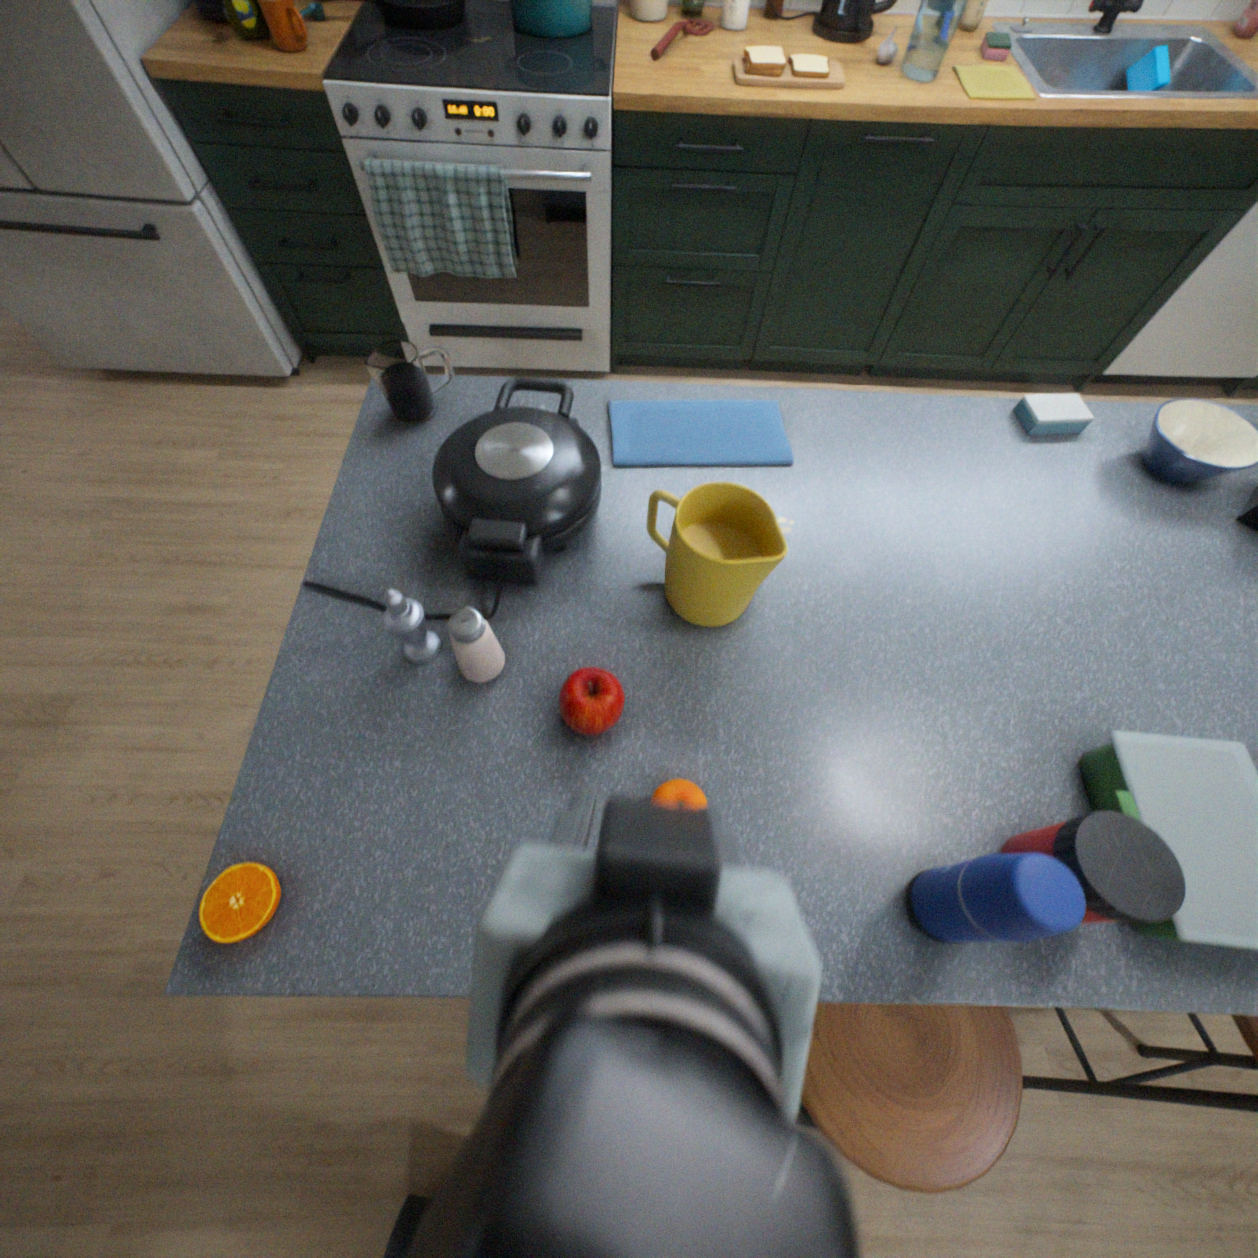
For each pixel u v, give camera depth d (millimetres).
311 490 2041
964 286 2038
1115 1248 1195
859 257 1957
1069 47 1844
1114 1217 1216
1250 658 789
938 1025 805
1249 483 944
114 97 1511
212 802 1532
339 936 594
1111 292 2055
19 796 1524
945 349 2253
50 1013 1310
